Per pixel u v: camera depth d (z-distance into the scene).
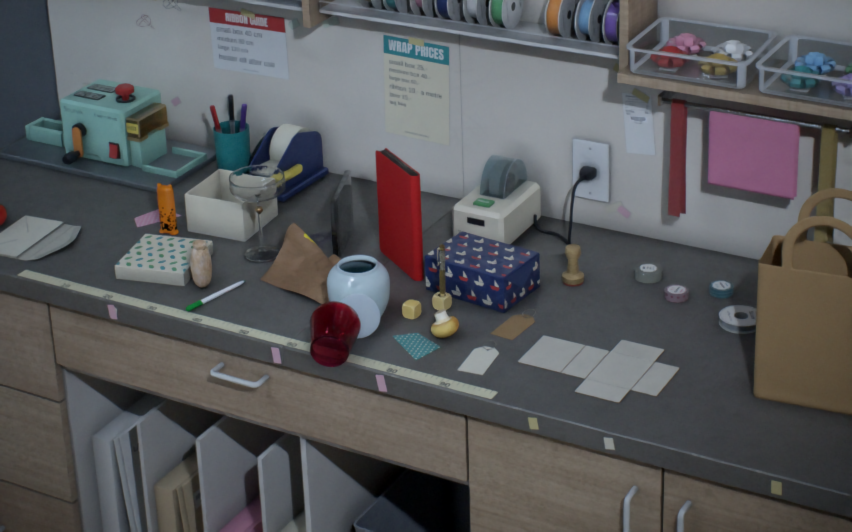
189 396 3.349
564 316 3.221
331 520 3.411
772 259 2.959
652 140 3.417
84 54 4.077
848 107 3.013
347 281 3.182
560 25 3.335
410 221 3.330
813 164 3.267
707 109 3.241
